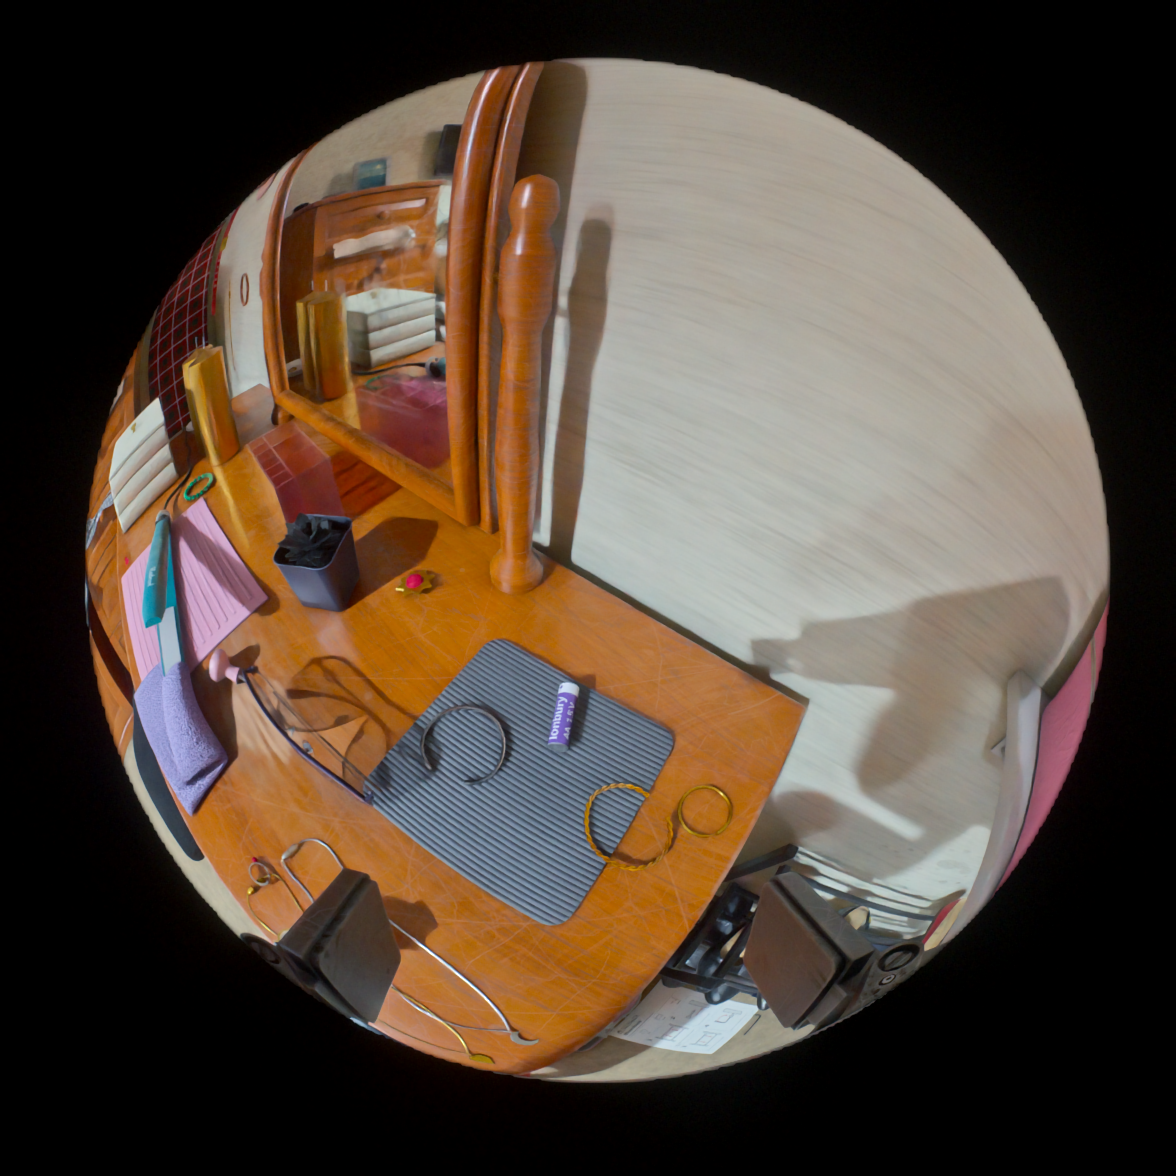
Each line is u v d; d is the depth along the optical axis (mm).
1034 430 145
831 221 161
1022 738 170
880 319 183
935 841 357
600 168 208
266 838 206
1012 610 208
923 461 213
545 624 379
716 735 324
